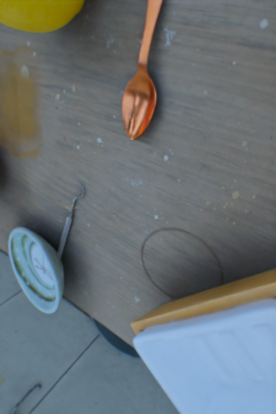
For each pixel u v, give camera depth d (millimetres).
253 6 118
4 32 205
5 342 1247
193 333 146
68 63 183
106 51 165
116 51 161
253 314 122
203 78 141
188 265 193
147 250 209
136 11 146
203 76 140
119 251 228
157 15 137
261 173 143
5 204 302
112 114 180
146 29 141
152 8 137
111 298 260
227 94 137
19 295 1473
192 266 191
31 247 290
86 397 1120
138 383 1204
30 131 231
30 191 266
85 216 235
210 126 148
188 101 149
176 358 188
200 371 191
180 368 187
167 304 204
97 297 272
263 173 142
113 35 158
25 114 226
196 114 150
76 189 228
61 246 265
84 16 164
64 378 1165
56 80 195
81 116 195
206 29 132
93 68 174
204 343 179
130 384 1194
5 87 227
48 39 185
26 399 1075
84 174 216
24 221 294
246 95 133
